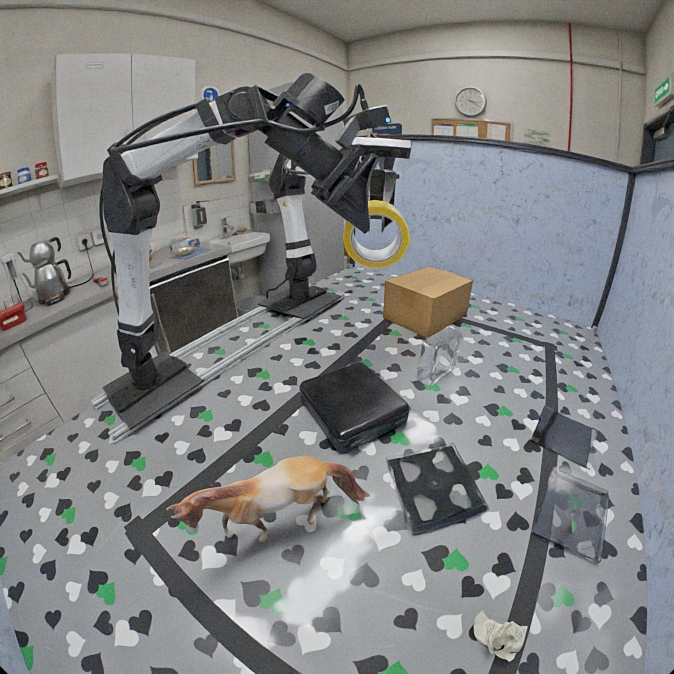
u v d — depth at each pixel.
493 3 1.223
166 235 1.753
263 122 0.306
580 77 1.344
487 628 0.200
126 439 0.461
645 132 1.191
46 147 0.899
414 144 0.953
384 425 0.485
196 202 1.809
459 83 1.996
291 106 0.320
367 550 0.320
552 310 0.920
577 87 1.408
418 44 1.973
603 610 0.175
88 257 1.309
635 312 0.526
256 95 0.291
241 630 0.217
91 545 0.267
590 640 0.150
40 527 0.259
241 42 1.518
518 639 0.177
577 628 0.170
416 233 1.119
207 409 0.554
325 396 0.525
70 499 0.322
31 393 0.848
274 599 0.257
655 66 0.797
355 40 2.258
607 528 0.273
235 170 2.021
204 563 0.288
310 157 0.363
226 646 0.197
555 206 0.769
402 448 0.476
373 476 0.429
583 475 0.369
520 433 0.479
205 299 1.545
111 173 0.321
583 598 0.200
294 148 0.352
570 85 1.431
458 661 0.178
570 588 0.218
